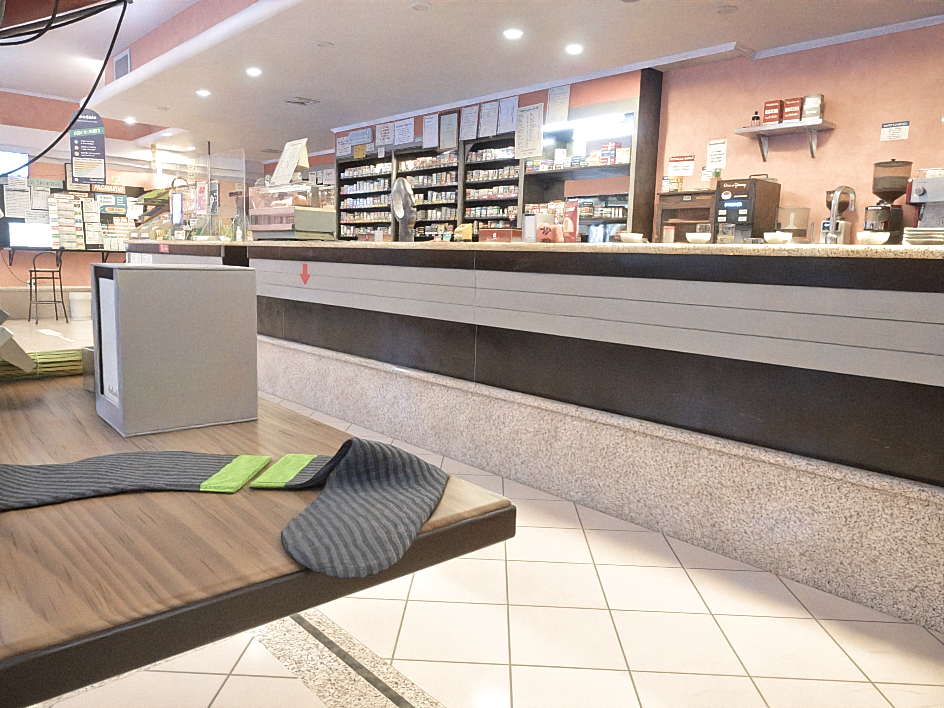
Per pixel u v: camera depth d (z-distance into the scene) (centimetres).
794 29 419.0
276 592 32.2
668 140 521.6
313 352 437.5
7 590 29.5
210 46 490.7
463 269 334.0
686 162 511.8
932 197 352.5
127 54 684.5
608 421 271.6
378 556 34.3
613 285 270.3
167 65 547.7
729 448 235.0
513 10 401.0
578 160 551.7
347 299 411.6
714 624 195.7
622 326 268.6
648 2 382.5
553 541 250.0
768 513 228.8
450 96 621.6
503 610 200.0
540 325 299.9
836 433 214.4
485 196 635.4
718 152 493.0
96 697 134.9
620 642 185.2
